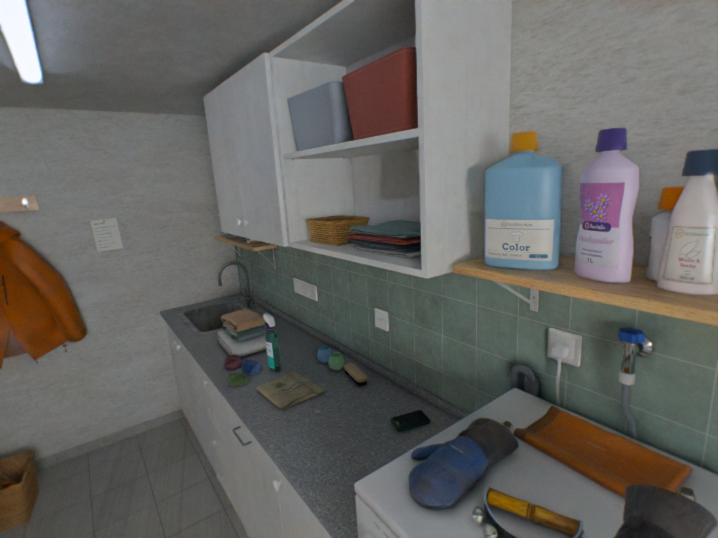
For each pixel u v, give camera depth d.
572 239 1.005
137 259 2.781
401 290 1.576
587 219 0.779
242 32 1.369
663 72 0.799
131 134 2.653
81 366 2.675
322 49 1.382
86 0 1.080
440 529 0.708
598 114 0.907
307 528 1.225
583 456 0.860
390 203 1.537
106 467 2.613
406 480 0.826
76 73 1.723
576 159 0.963
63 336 2.520
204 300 3.098
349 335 1.965
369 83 1.070
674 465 0.797
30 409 2.544
